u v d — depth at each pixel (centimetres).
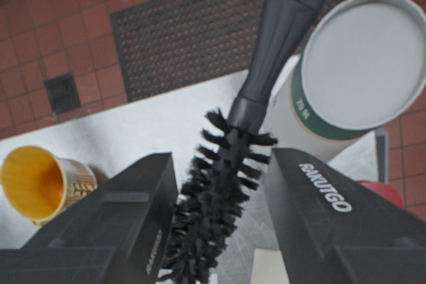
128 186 8.1
